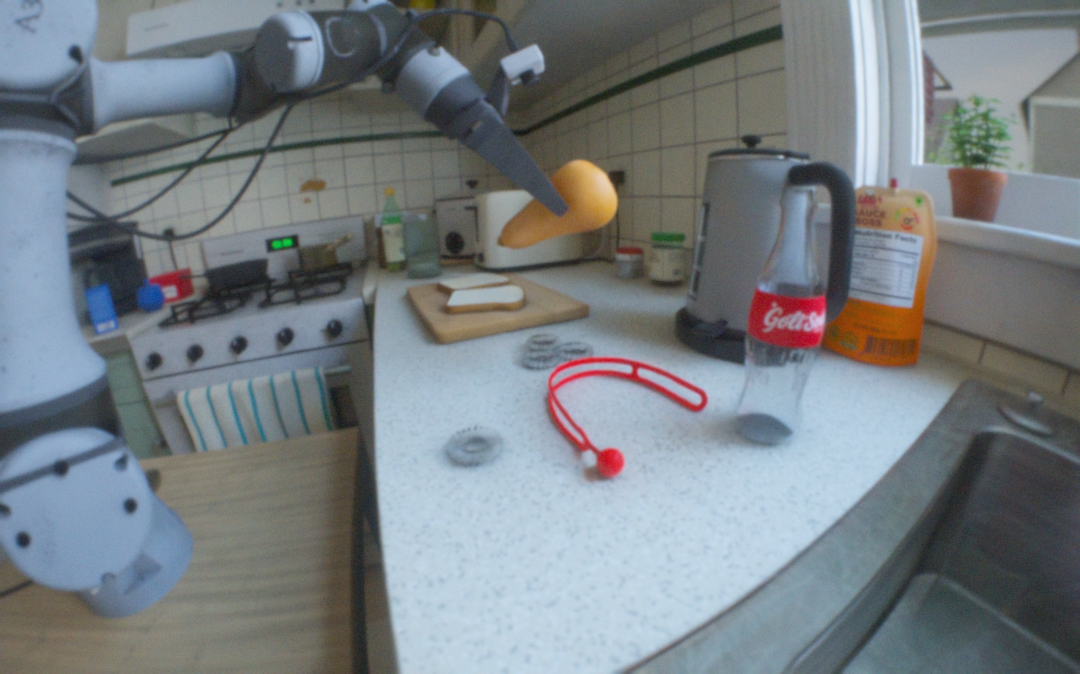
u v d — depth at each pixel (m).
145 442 0.706
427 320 0.511
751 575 0.151
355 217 1.251
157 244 1.001
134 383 0.667
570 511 0.205
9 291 0.083
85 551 0.101
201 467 0.366
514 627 0.138
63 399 0.106
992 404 0.237
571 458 0.251
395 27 0.276
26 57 0.060
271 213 1.165
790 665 0.105
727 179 0.360
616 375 0.364
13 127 0.068
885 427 0.243
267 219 1.165
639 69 0.774
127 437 0.679
